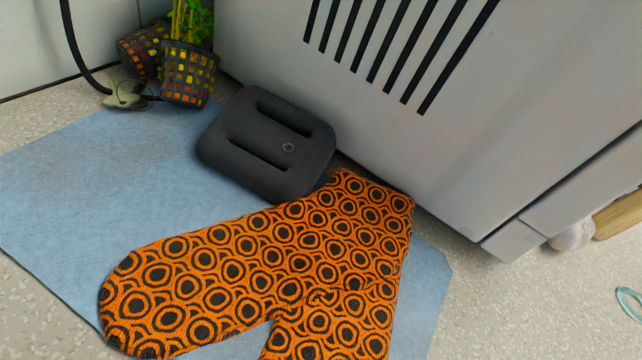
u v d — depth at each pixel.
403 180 0.300
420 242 0.295
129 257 0.210
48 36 0.267
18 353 0.173
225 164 0.263
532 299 0.295
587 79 0.188
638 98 0.181
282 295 0.219
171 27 0.308
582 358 0.272
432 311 0.256
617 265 0.359
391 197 0.287
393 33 0.231
